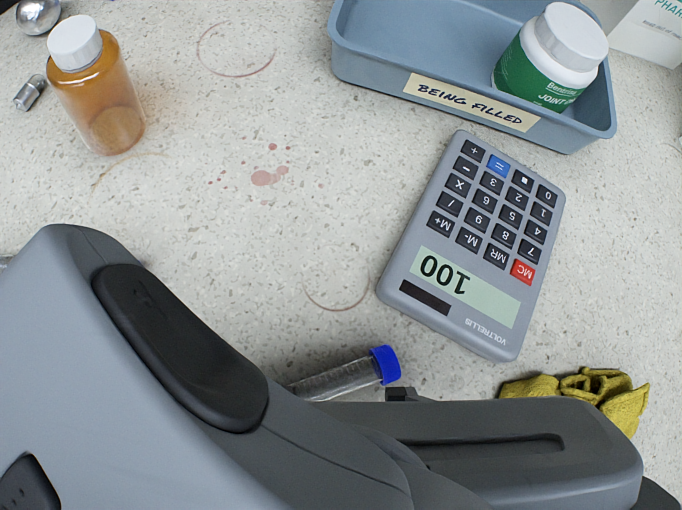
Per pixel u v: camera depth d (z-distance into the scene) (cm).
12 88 29.0
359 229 30.0
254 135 30.8
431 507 5.9
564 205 31.9
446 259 28.3
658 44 38.7
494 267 28.8
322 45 33.9
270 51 33.0
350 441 6.5
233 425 5.1
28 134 28.2
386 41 34.8
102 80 21.9
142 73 30.9
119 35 31.6
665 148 37.6
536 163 33.9
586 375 28.8
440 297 27.5
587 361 30.0
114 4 32.5
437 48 35.5
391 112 33.0
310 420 6.6
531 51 28.9
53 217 27.0
